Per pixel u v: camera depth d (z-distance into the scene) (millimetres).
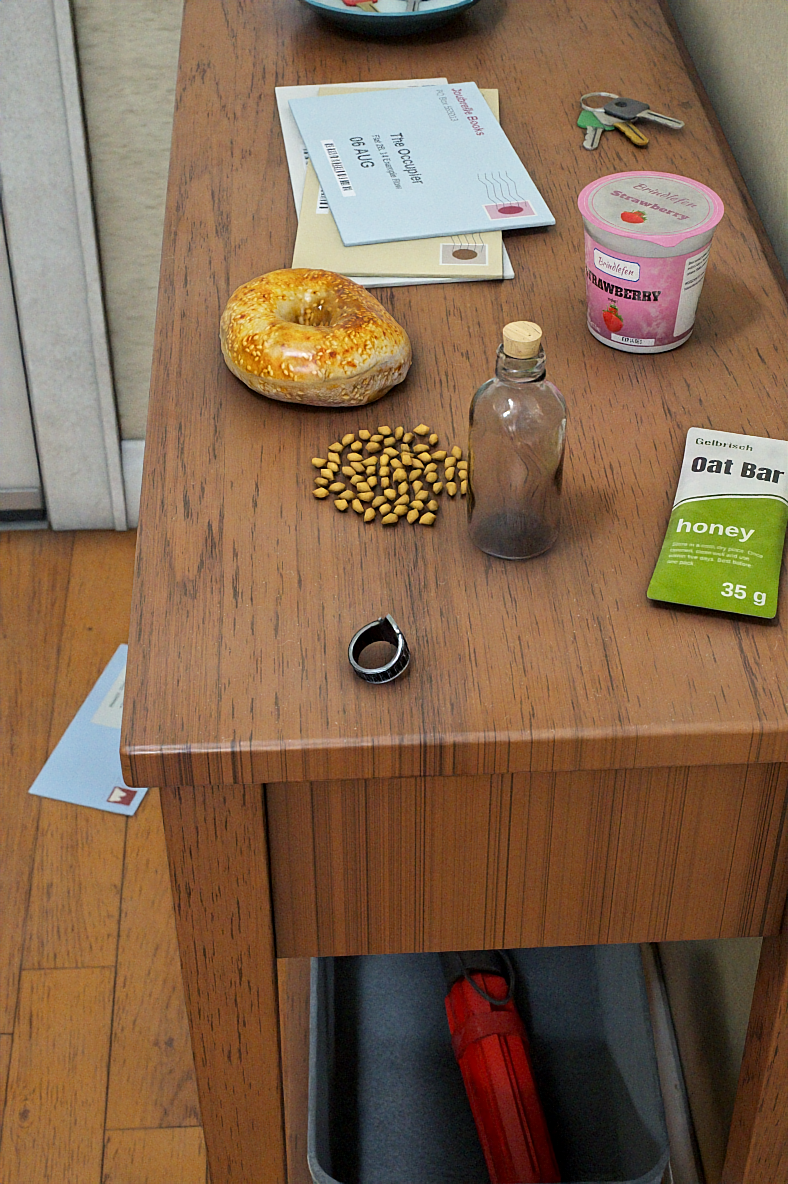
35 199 1851
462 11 1190
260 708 718
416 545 795
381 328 870
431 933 818
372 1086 1315
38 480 2092
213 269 974
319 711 717
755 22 1072
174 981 1623
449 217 999
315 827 772
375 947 822
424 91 1120
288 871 788
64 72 1764
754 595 758
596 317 910
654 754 716
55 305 1929
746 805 777
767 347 915
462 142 1067
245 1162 896
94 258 1891
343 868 789
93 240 1878
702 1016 1336
